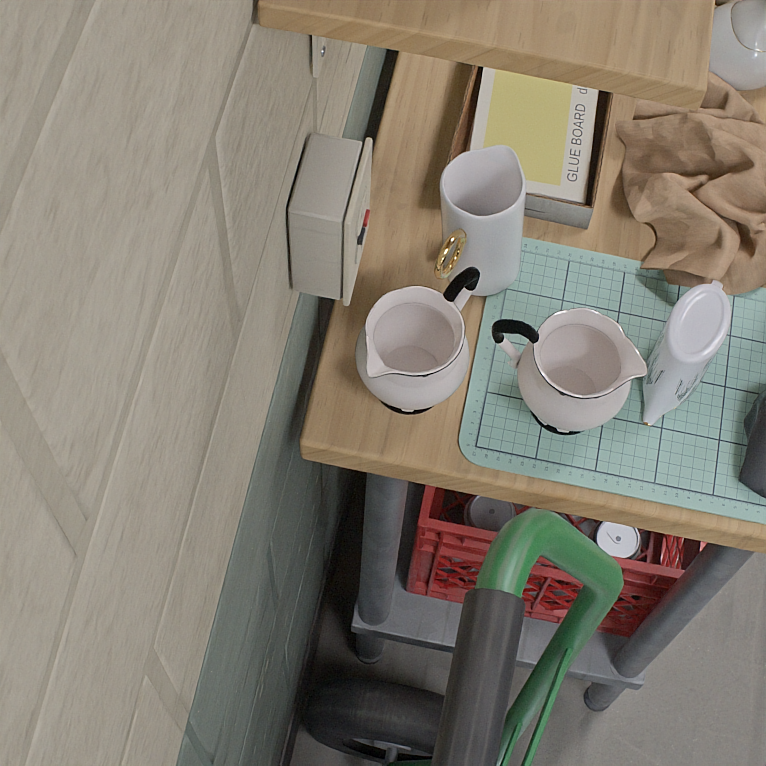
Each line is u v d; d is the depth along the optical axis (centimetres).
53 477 47.5
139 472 60.8
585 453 109.6
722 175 117.1
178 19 50.9
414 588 173.3
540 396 104.1
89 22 40.7
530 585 161.9
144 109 49.0
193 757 95.3
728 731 189.4
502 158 107.4
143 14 46.1
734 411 111.4
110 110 44.8
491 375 112.3
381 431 110.3
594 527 165.6
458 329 104.1
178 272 60.6
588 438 110.1
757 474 107.3
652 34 62.8
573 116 121.9
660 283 116.3
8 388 40.7
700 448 109.9
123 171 48.0
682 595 138.4
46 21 36.8
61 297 43.9
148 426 60.8
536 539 70.8
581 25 62.8
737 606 197.3
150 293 55.9
